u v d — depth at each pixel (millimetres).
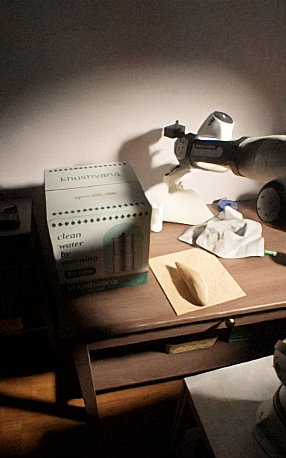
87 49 975
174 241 1247
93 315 978
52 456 1324
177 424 1120
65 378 1578
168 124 1182
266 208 632
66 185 943
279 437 771
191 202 1279
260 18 1014
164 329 1046
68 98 1056
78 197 895
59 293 1042
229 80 1120
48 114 1077
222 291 1052
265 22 1024
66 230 855
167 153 1260
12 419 1431
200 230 1257
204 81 1105
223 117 950
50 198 890
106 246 925
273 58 1101
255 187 1459
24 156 1155
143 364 1424
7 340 1734
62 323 954
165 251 1203
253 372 965
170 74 1069
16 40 927
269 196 625
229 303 1020
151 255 1185
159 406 1483
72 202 876
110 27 950
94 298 1028
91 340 1006
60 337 918
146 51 1010
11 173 1188
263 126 1263
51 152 1165
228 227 1229
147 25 965
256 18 1012
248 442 822
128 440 1373
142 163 1267
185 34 1001
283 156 664
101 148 1193
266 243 1245
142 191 923
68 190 922
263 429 828
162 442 1369
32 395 1513
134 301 1021
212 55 1056
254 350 1482
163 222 1339
